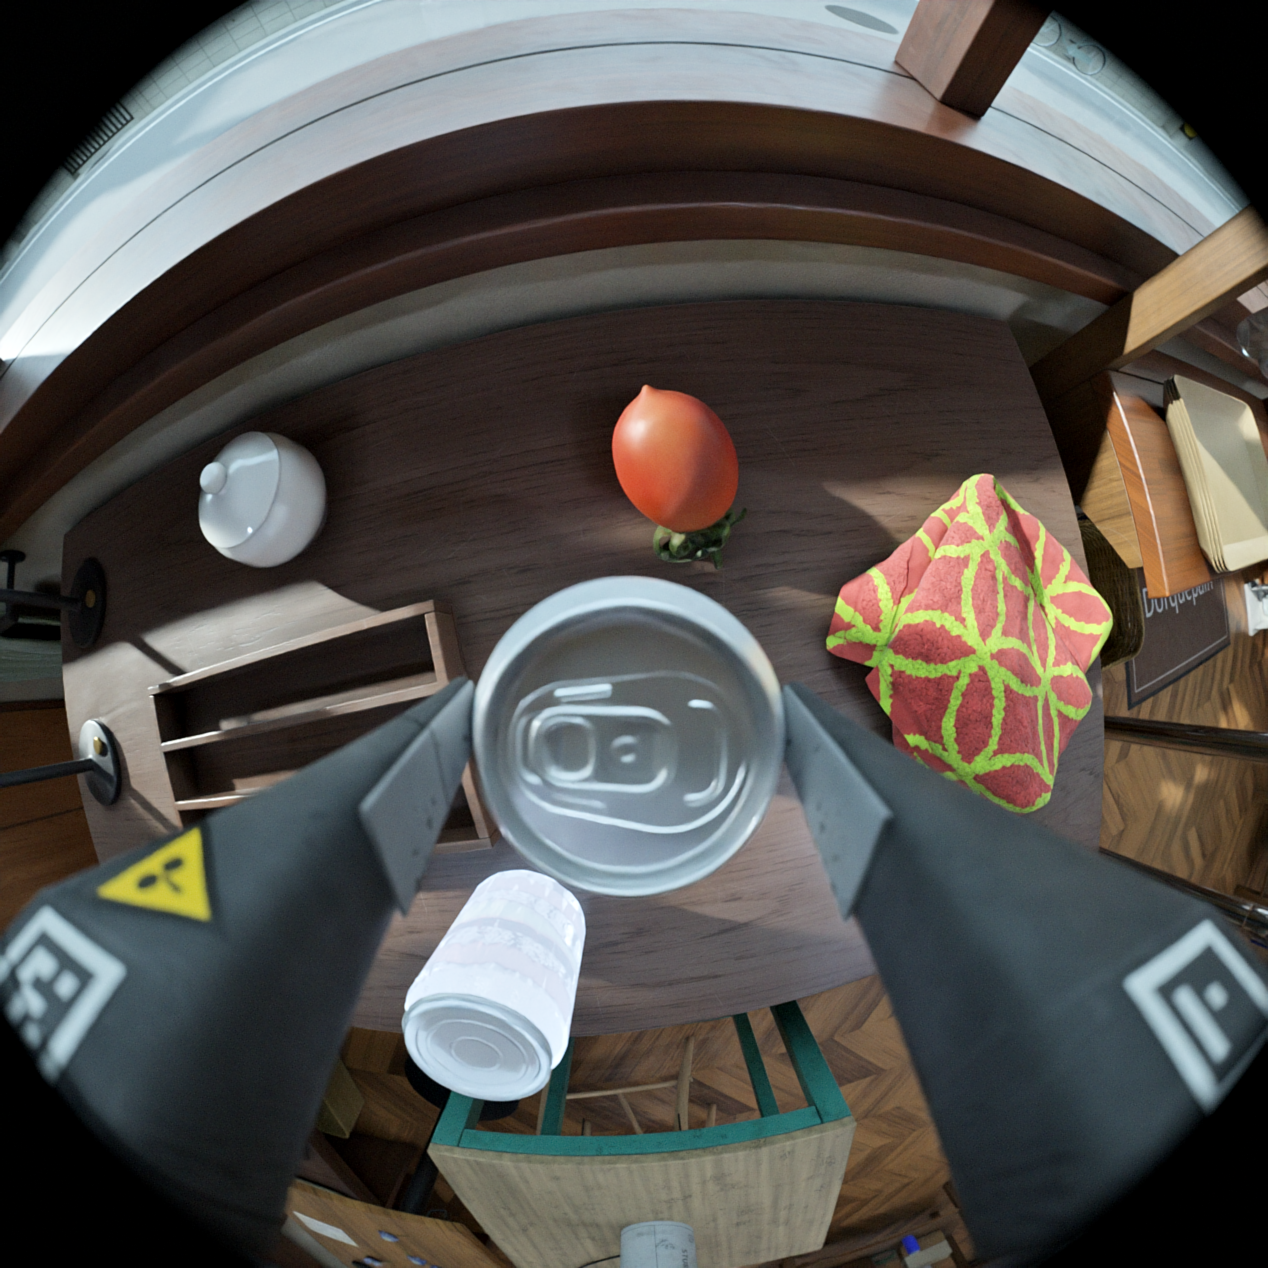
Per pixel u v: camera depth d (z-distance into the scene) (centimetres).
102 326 11.2
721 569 25.5
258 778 24.0
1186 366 22.2
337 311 17.2
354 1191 64.3
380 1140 103.7
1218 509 19.9
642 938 24.6
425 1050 12.8
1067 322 26.7
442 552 25.3
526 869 24.7
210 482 16.8
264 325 15.8
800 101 11.9
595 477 25.6
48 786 58.5
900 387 26.3
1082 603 23.5
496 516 25.4
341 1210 37.2
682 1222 29.2
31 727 56.6
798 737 9.2
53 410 13.1
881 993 112.3
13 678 35.7
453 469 25.5
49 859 51.6
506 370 25.8
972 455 26.2
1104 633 22.7
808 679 25.4
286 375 24.1
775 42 12.3
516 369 25.8
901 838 5.3
